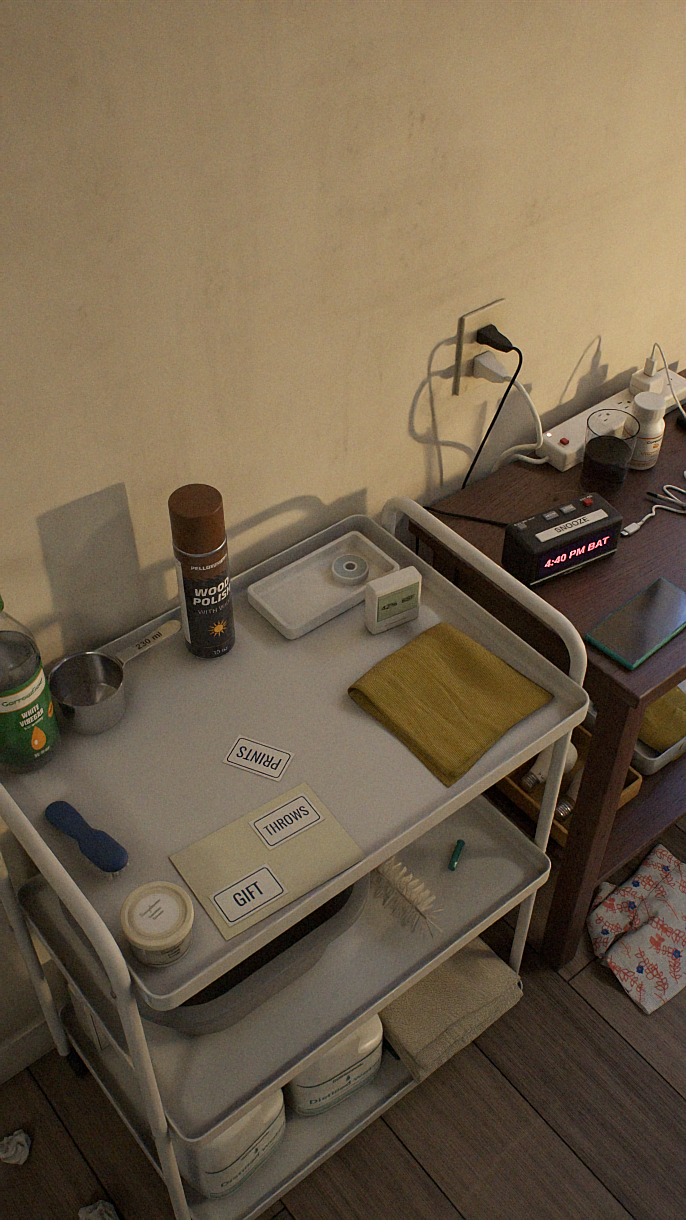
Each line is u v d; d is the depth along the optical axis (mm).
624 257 1587
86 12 931
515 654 1363
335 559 1452
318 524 1490
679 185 1574
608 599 1463
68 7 919
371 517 1553
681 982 1856
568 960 1875
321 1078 1554
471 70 1223
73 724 1270
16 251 1009
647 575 1493
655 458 1632
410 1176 1656
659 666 1385
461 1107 1723
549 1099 1732
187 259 1128
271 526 1433
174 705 1310
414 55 1164
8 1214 1619
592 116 1384
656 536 1545
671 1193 1641
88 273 1067
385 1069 1682
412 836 1179
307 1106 1605
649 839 1810
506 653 1366
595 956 1892
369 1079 1652
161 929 1065
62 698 1308
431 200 1293
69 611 1294
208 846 1180
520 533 1445
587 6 1277
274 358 1276
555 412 1694
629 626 1418
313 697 1319
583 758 1910
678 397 1722
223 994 1278
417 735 1273
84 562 1267
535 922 1934
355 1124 1628
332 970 1438
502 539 1539
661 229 1605
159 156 1045
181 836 1190
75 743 1272
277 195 1154
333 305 1288
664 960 1875
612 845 1802
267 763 1254
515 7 1213
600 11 1294
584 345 1645
